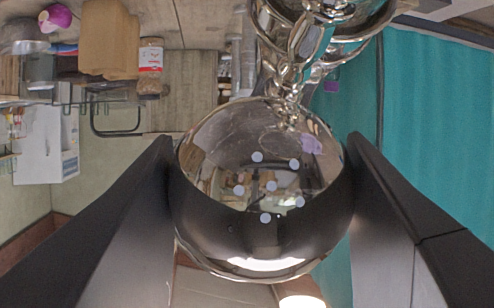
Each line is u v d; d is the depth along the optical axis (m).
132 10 0.780
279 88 0.143
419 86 1.013
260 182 0.068
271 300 5.497
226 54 1.397
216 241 0.074
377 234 0.071
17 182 4.261
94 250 0.057
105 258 0.057
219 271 0.083
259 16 0.149
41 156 4.204
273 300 5.516
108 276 0.058
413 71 0.998
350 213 0.079
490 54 0.974
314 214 0.070
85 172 5.522
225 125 0.072
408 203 0.062
